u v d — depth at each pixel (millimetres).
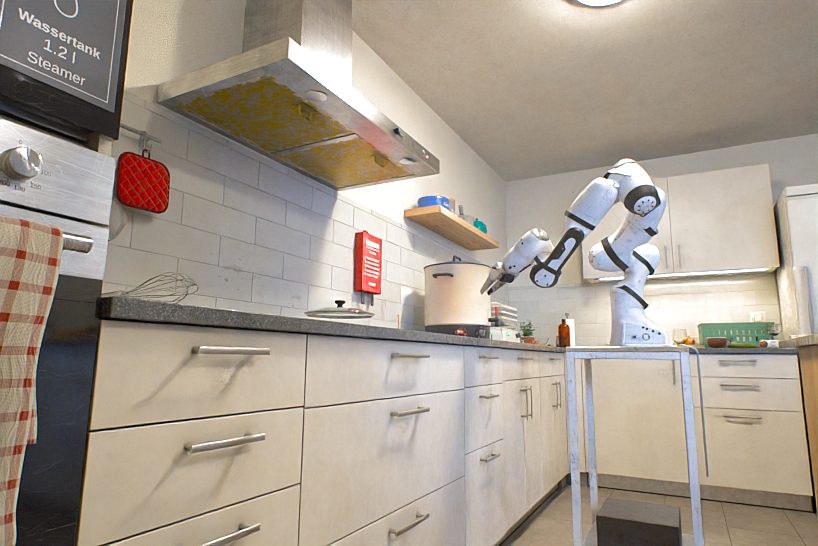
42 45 674
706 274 3637
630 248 1798
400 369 1462
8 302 567
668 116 3330
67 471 667
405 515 1431
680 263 3484
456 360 1823
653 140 3694
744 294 3606
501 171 4331
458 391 1820
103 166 737
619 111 3270
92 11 737
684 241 3522
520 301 4355
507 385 2332
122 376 741
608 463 3316
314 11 1767
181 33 1598
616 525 1667
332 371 1181
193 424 841
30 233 590
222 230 1679
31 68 660
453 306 2509
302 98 1472
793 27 2434
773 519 2734
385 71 2752
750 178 3393
